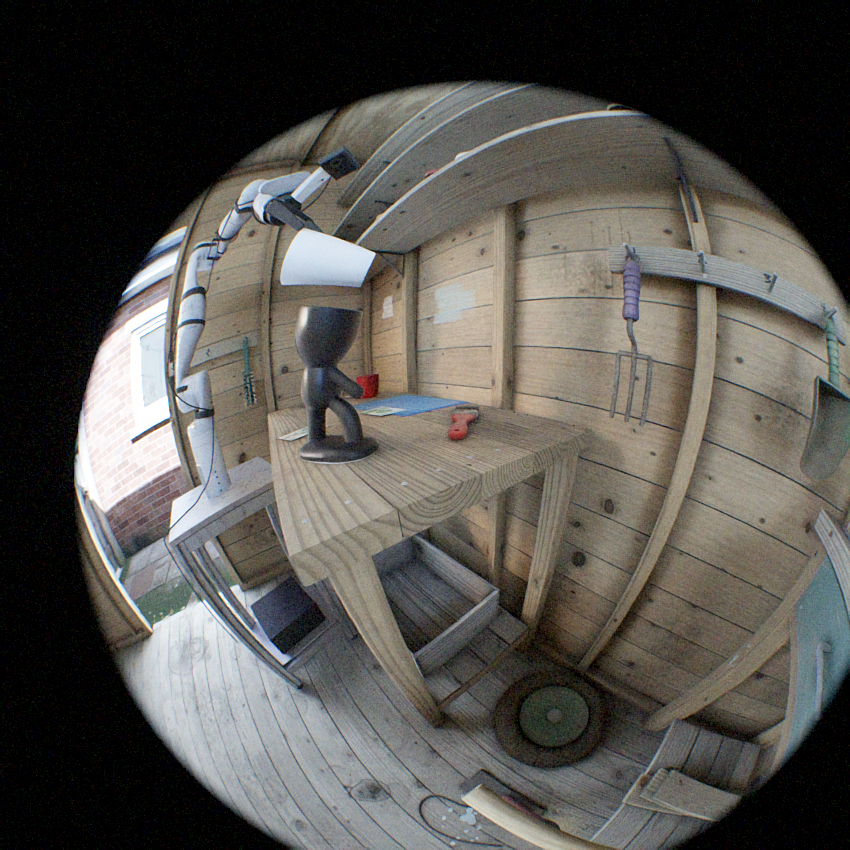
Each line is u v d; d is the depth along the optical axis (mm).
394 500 235
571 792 343
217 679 448
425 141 179
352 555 201
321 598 868
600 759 437
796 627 132
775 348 181
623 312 299
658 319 335
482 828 244
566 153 136
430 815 279
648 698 576
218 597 369
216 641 609
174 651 393
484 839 200
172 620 531
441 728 587
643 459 465
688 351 321
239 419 783
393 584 901
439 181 254
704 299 229
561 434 438
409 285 725
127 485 610
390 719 592
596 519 593
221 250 173
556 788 368
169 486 1088
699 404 315
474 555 1036
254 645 457
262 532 1017
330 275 217
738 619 344
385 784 362
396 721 590
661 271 248
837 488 125
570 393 535
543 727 546
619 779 343
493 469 300
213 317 478
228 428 751
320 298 834
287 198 114
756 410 257
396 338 937
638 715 554
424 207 361
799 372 155
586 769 414
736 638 346
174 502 378
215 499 414
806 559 200
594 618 686
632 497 508
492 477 304
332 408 307
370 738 510
